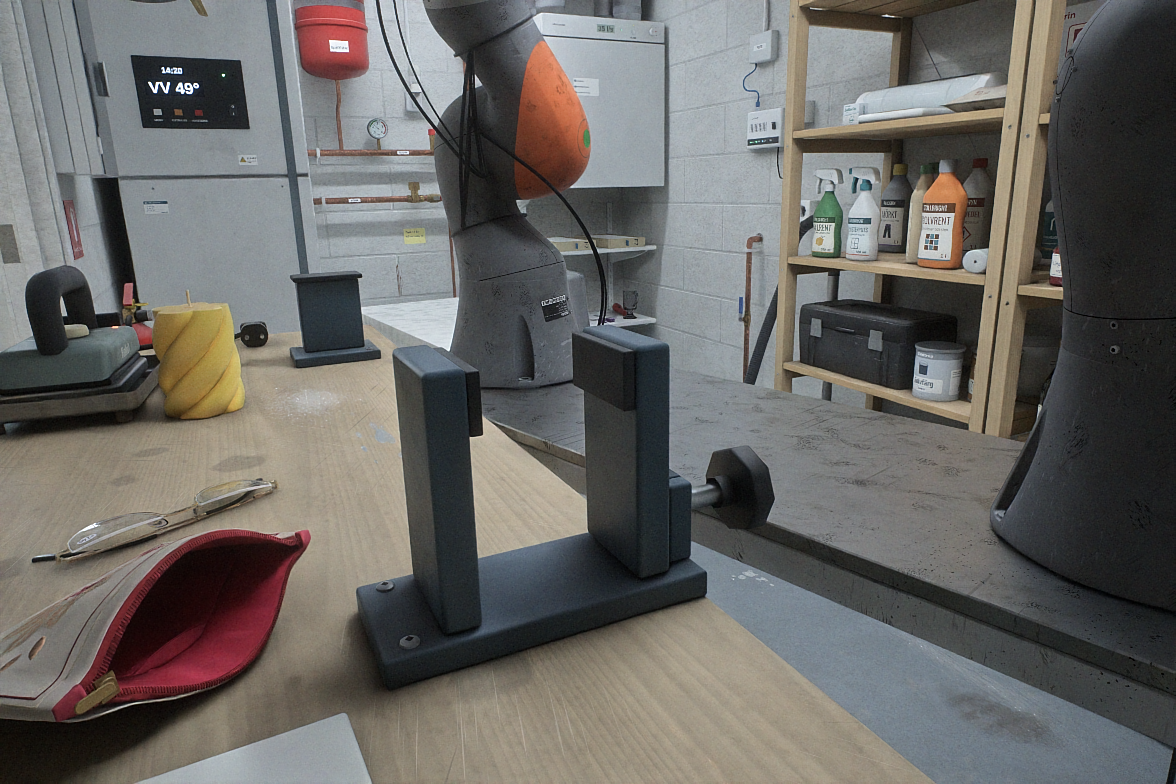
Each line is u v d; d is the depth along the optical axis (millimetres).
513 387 1123
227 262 2629
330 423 674
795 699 299
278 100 2587
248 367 902
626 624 354
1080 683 495
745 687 307
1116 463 537
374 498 506
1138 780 1382
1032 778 1392
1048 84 1482
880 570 589
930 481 745
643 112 3380
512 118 1043
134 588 290
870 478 756
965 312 2198
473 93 1023
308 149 3174
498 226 1130
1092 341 554
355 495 512
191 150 2507
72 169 1863
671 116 3433
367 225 3415
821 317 2163
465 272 1147
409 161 3433
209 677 310
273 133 2603
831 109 2558
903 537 630
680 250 3516
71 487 539
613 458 369
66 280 700
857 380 2063
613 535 381
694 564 379
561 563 384
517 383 1123
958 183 1760
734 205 3106
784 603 1992
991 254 1619
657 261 3715
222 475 555
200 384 688
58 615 302
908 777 259
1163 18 472
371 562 419
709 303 3362
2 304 3077
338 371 871
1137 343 523
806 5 2023
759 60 2799
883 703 1602
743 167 3020
